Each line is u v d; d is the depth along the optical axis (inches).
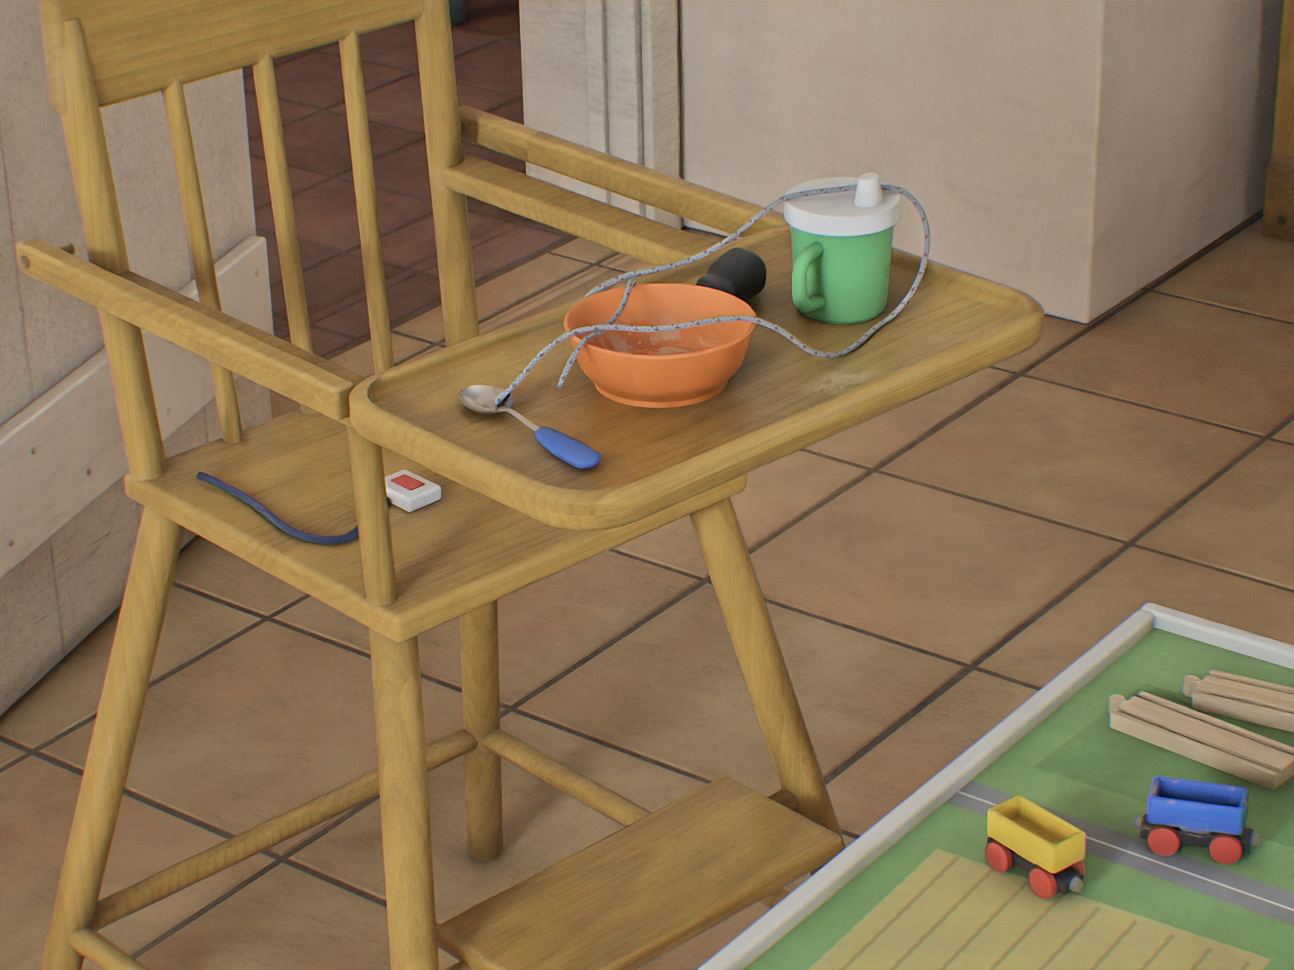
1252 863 75.82
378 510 78.18
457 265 93.20
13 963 104.52
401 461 87.63
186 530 132.89
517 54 198.88
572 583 129.58
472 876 108.84
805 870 86.94
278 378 76.05
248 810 113.35
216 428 134.38
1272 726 81.91
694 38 163.22
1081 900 74.49
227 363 77.67
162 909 107.37
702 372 73.18
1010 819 75.92
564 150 90.33
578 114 165.17
